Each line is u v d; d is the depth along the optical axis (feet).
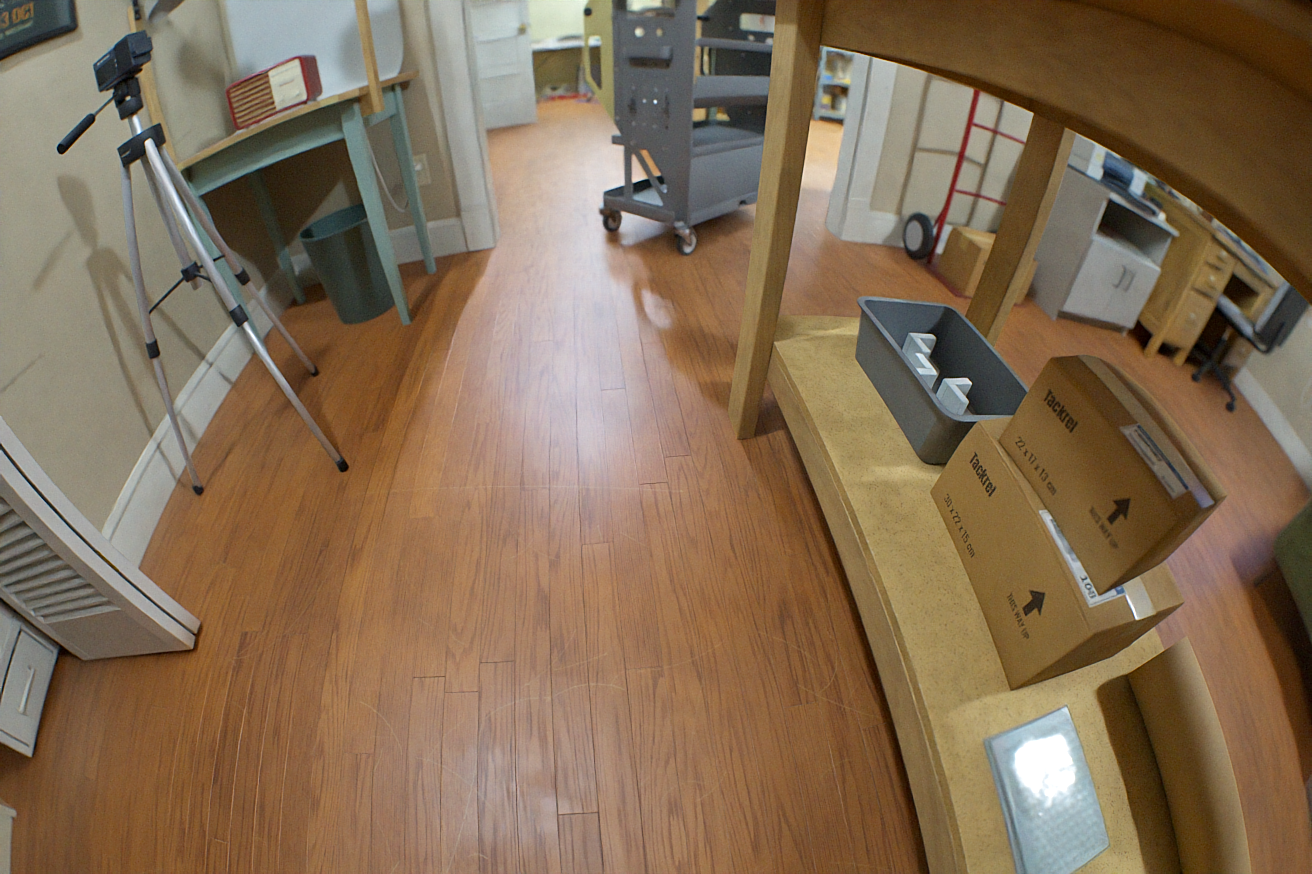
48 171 1.148
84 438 2.180
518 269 5.049
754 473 3.209
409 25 3.141
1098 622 1.145
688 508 3.040
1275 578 2.478
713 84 3.705
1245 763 1.576
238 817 1.830
